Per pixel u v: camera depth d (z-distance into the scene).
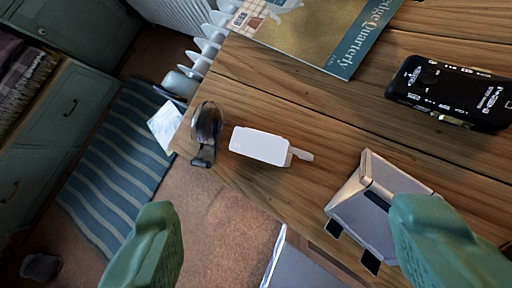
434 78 0.261
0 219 1.225
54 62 1.123
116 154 1.333
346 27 0.335
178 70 1.395
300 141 0.308
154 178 1.188
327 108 0.311
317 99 0.320
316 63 0.333
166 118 1.283
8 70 1.106
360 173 0.209
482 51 0.276
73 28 1.263
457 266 0.062
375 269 0.217
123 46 1.592
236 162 0.329
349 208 0.219
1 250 1.392
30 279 1.256
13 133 1.091
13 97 1.020
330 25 0.345
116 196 1.235
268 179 0.306
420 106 0.261
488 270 0.062
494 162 0.241
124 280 0.073
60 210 1.345
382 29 0.316
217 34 0.628
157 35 1.570
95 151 1.394
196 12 0.951
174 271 0.091
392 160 0.267
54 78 1.135
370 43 0.315
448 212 0.073
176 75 0.582
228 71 0.387
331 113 0.307
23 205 1.289
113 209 1.214
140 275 0.071
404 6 0.322
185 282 0.980
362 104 0.297
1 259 1.369
